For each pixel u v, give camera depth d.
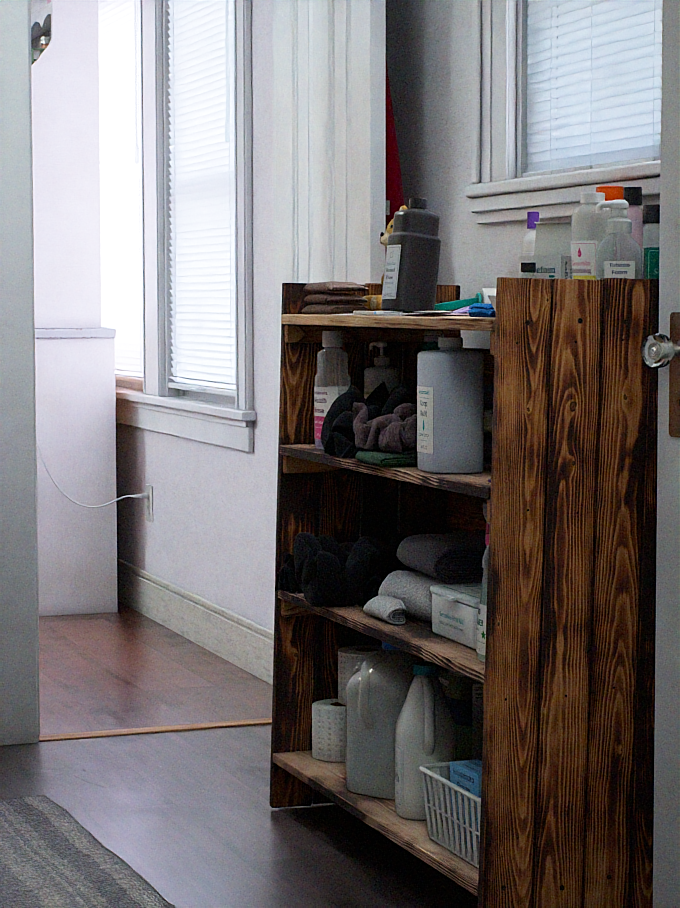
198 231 5.940
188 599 6.075
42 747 4.606
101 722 4.878
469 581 3.578
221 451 5.748
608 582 3.137
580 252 3.300
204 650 5.876
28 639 4.628
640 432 3.138
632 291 3.116
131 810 4.037
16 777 4.318
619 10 3.536
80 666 5.623
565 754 3.133
